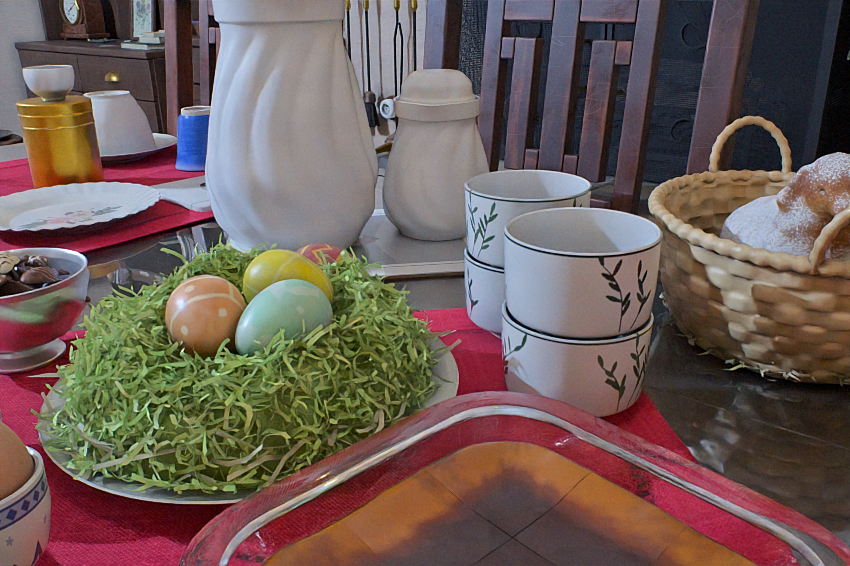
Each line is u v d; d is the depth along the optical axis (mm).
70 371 425
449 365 473
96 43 3284
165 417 360
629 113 863
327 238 711
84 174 981
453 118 730
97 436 382
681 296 533
